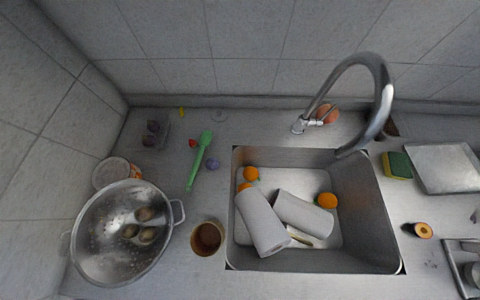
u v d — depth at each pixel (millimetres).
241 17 346
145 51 431
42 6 324
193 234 378
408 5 304
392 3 304
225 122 604
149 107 644
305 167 763
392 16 325
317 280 386
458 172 498
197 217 458
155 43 409
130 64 473
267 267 426
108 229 401
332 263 468
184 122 607
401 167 479
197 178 509
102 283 296
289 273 394
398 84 502
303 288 380
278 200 596
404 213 449
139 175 503
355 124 589
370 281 382
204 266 404
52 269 370
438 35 352
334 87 531
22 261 312
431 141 552
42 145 352
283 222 609
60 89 385
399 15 322
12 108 296
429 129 574
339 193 675
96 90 489
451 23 326
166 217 449
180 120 612
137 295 378
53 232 376
